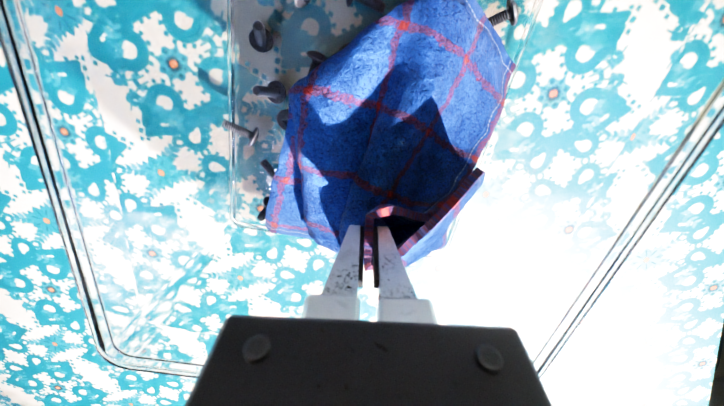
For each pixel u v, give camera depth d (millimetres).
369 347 66
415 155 153
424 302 92
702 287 255
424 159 158
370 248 126
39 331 284
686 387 316
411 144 146
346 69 138
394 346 66
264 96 160
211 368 61
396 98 140
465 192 125
